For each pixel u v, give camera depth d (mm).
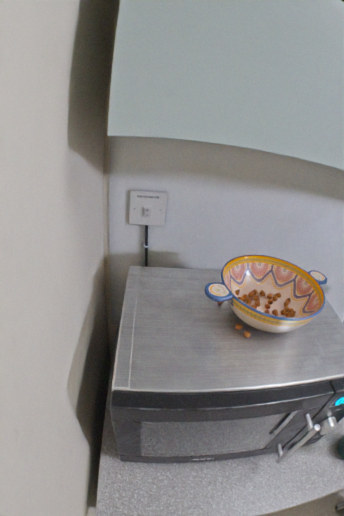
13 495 152
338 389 365
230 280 551
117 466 469
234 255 746
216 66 257
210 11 217
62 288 376
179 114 289
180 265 757
